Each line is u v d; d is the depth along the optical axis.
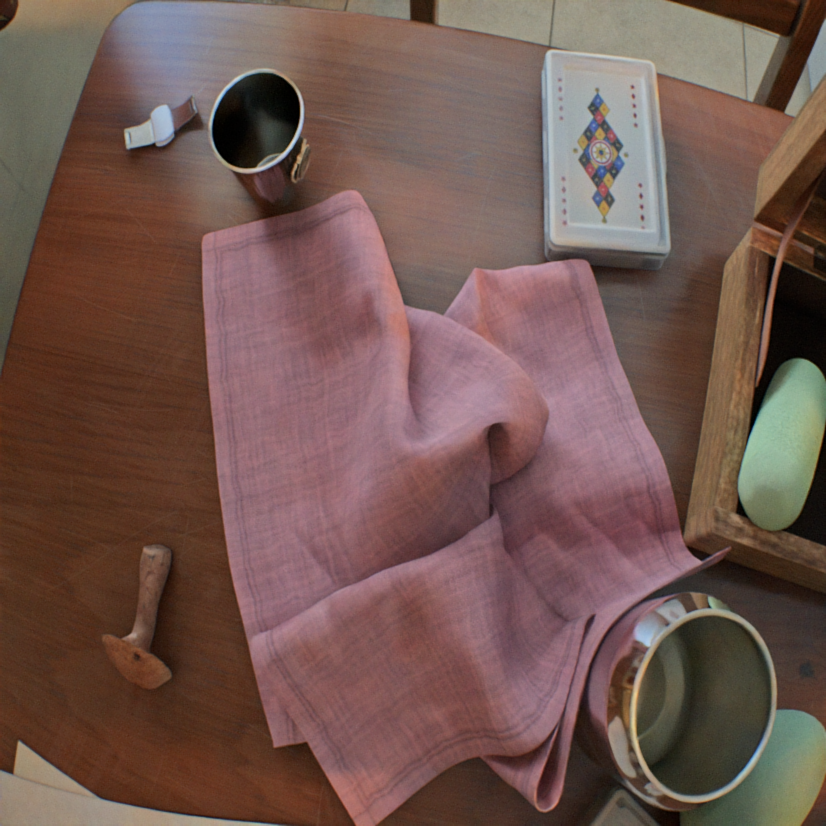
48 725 0.331
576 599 0.345
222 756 0.331
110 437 0.365
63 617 0.344
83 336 0.377
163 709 0.335
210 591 0.348
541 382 0.367
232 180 0.396
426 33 0.416
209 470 0.361
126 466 0.362
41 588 0.347
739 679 0.272
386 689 0.325
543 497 0.341
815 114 0.270
